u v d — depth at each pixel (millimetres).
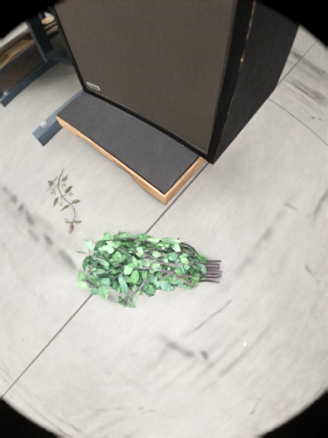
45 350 450
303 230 505
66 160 604
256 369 411
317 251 485
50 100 701
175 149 413
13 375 417
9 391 394
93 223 543
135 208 547
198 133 348
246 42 145
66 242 533
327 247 485
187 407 392
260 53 191
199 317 466
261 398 378
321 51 833
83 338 461
